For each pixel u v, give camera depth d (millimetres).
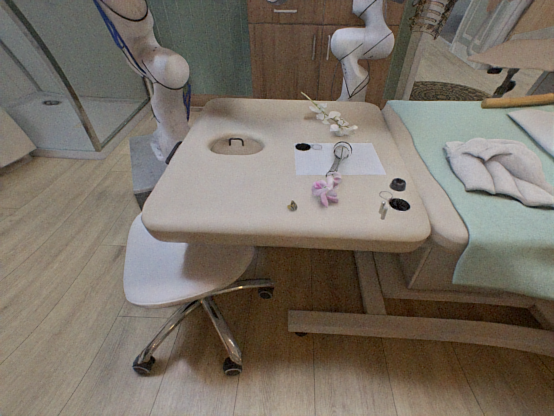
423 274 1084
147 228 673
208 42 2263
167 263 811
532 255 640
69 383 994
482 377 1014
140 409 932
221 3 2101
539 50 1797
